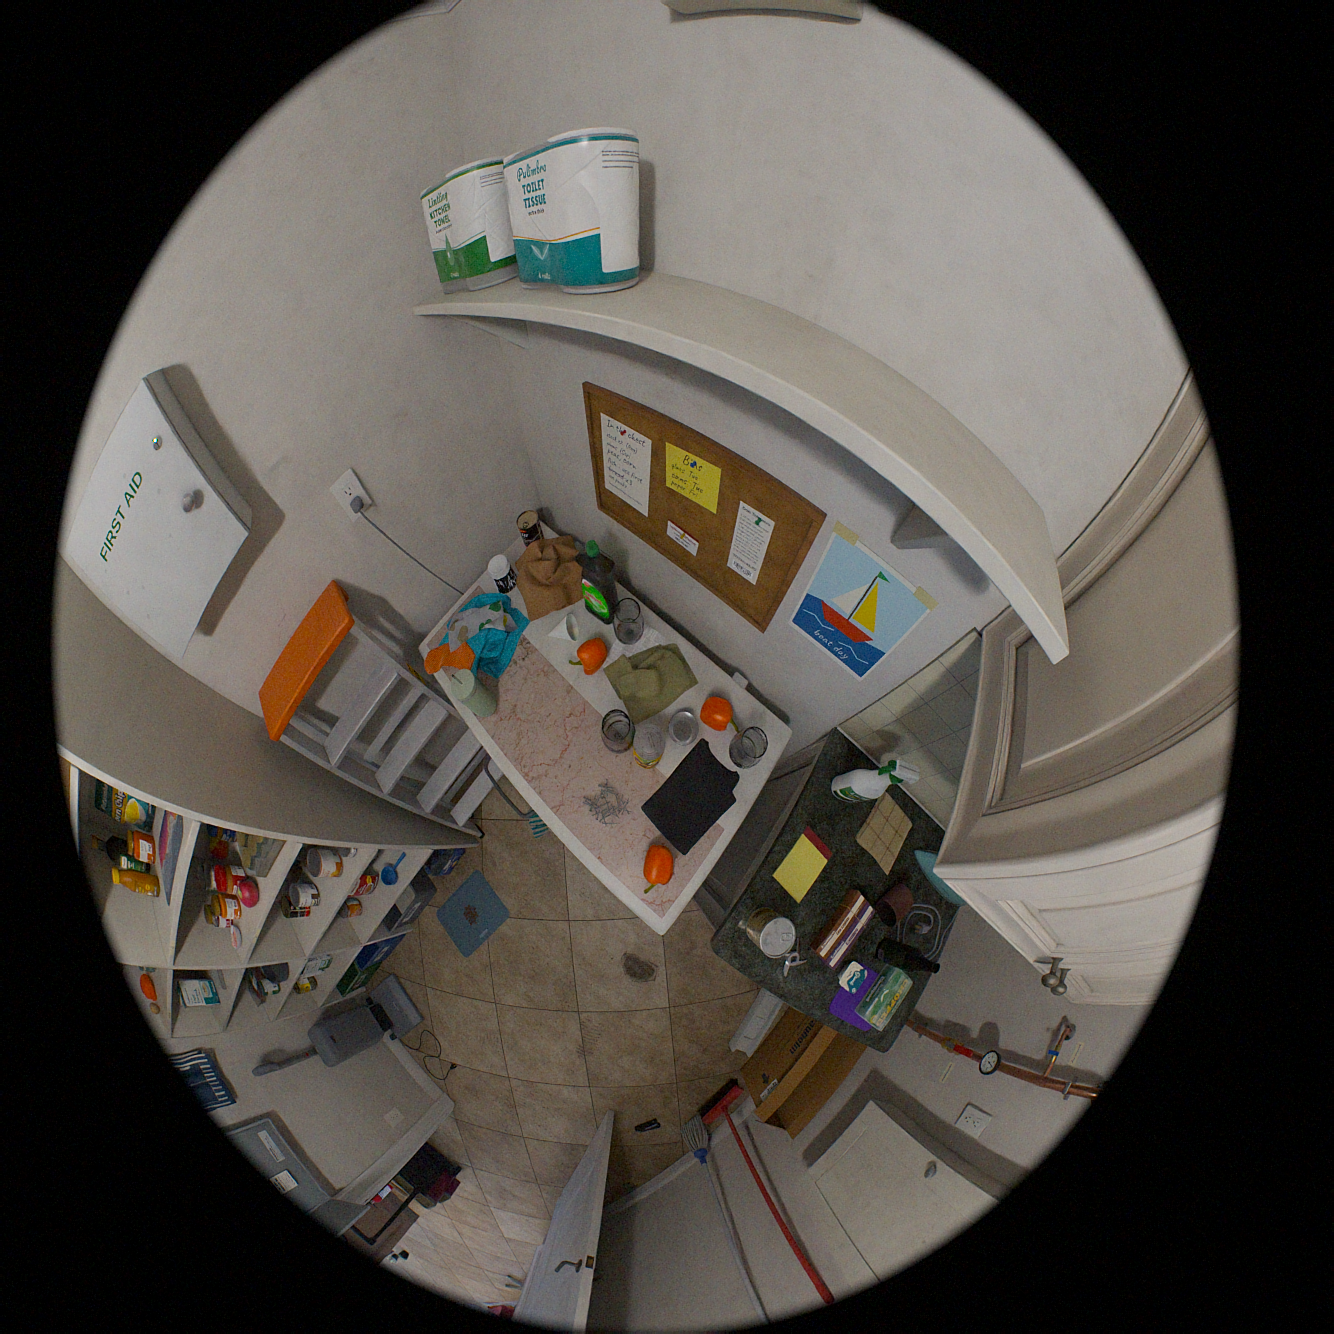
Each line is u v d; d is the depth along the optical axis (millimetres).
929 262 146
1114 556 98
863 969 524
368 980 1049
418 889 1214
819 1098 619
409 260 371
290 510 463
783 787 1007
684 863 755
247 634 450
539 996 1191
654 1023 1151
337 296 296
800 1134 526
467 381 709
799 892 659
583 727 887
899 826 702
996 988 381
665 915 706
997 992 366
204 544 230
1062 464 147
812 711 882
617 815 786
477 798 1364
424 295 460
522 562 1082
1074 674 144
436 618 1084
